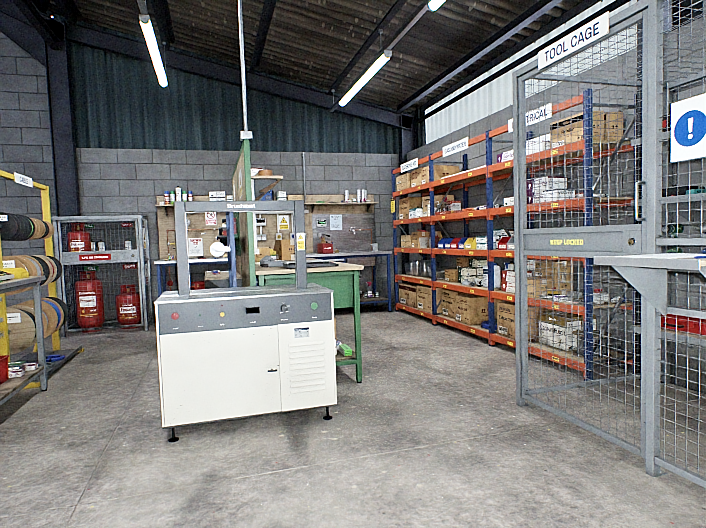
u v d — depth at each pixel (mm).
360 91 7328
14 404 3399
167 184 6723
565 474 2162
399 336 5277
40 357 3667
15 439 2772
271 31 5888
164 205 6501
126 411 3178
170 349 2608
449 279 5705
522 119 2879
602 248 2350
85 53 6552
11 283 3074
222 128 7137
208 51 6805
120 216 5976
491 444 2496
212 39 6395
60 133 6242
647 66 2047
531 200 4305
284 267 3697
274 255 6728
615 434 2567
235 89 7146
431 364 4085
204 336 2656
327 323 2856
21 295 6283
